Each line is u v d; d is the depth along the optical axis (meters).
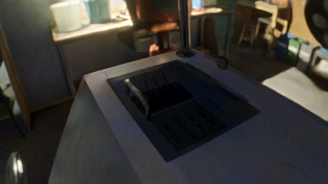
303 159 0.227
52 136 1.820
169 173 0.227
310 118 0.291
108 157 0.284
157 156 0.248
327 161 0.218
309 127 0.274
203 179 0.218
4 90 2.009
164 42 1.401
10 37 1.658
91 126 0.350
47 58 1.962
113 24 1.632
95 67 2.305
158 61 0.484
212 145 0.260
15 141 1.752
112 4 2.049
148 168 0.233
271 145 0.252
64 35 1.461
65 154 0.435
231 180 0.214
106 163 0.286
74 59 2.127
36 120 2.023
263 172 0.219
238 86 0.379
